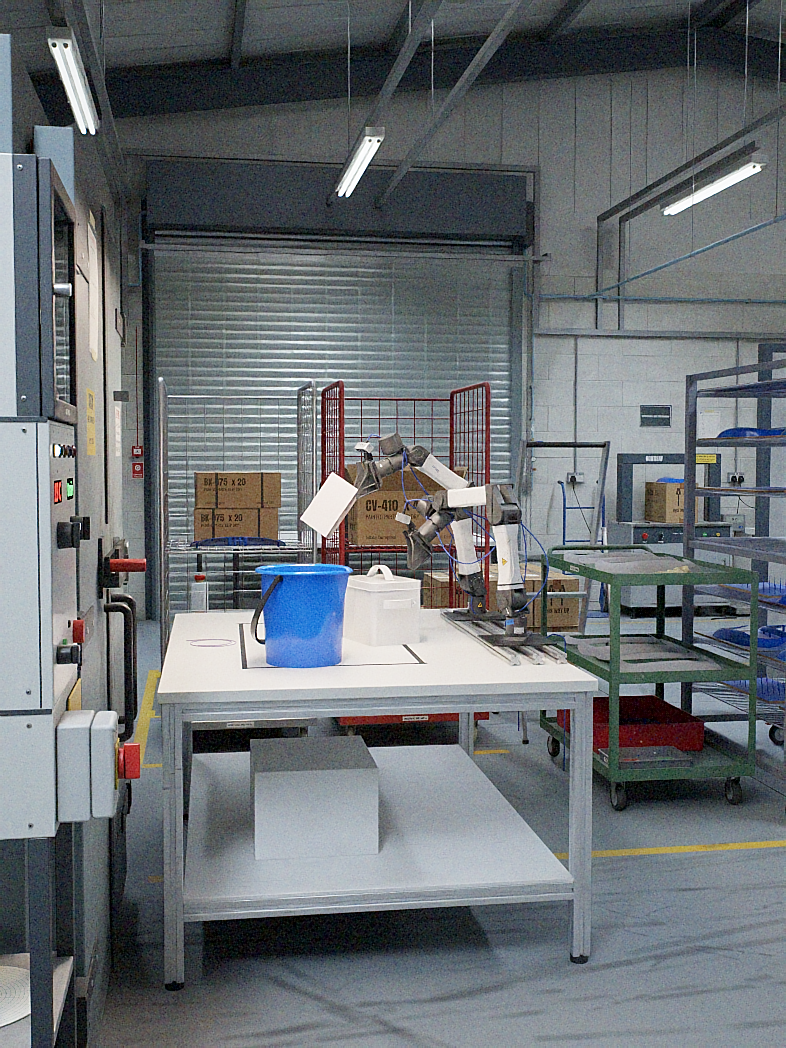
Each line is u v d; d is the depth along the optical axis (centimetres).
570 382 1032.2
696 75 1048.0
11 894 213.1
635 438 1045.0
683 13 1015.0
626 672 442.4
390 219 967.9
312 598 324.1
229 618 426.5
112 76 965.4
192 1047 269.4
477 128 1018.0
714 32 1021.6
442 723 598.9
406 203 969.3
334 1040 272.7
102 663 280.8
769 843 412.8
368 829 329.7
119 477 349.1
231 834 347.8
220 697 294.4
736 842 413.9
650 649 494.8
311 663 326.1
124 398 326.4
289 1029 277.9
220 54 954.8
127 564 266.8
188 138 978.2
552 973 308.4
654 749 474.1
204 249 932.7
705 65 1030.9
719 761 466.8
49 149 222.7
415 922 342.1
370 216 965.0
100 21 802.1
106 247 293.6
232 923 341.2
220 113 981.4
